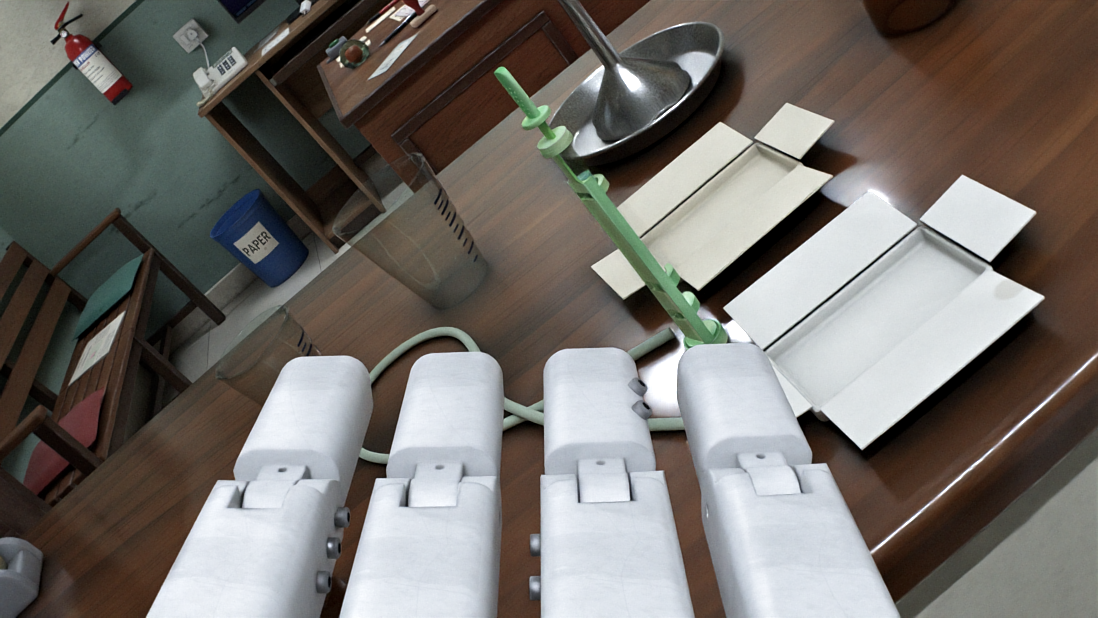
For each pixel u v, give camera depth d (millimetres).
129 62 3692
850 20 532
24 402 2929
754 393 130
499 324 533
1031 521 331
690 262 445
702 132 546
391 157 1935
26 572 681
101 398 2683
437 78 1897
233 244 3788
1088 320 292
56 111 3686
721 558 107
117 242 3955
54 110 3682
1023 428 283
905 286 357
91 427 2516
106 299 3482
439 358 144
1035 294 299
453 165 761
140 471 719
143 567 596
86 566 656
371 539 103
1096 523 343
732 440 121
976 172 377
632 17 754
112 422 2570
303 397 135
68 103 3687
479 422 127
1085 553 349
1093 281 301
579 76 731
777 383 135
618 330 458
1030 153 363
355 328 652
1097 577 358
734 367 138
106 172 3833
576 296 504
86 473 2351
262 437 125
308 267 3849
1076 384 282
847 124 460
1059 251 320
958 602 337
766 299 386
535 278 545
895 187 403
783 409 126
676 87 587
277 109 3922
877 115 450
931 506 286
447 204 562
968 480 285
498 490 117
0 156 3690
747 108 534
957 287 339
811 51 535
